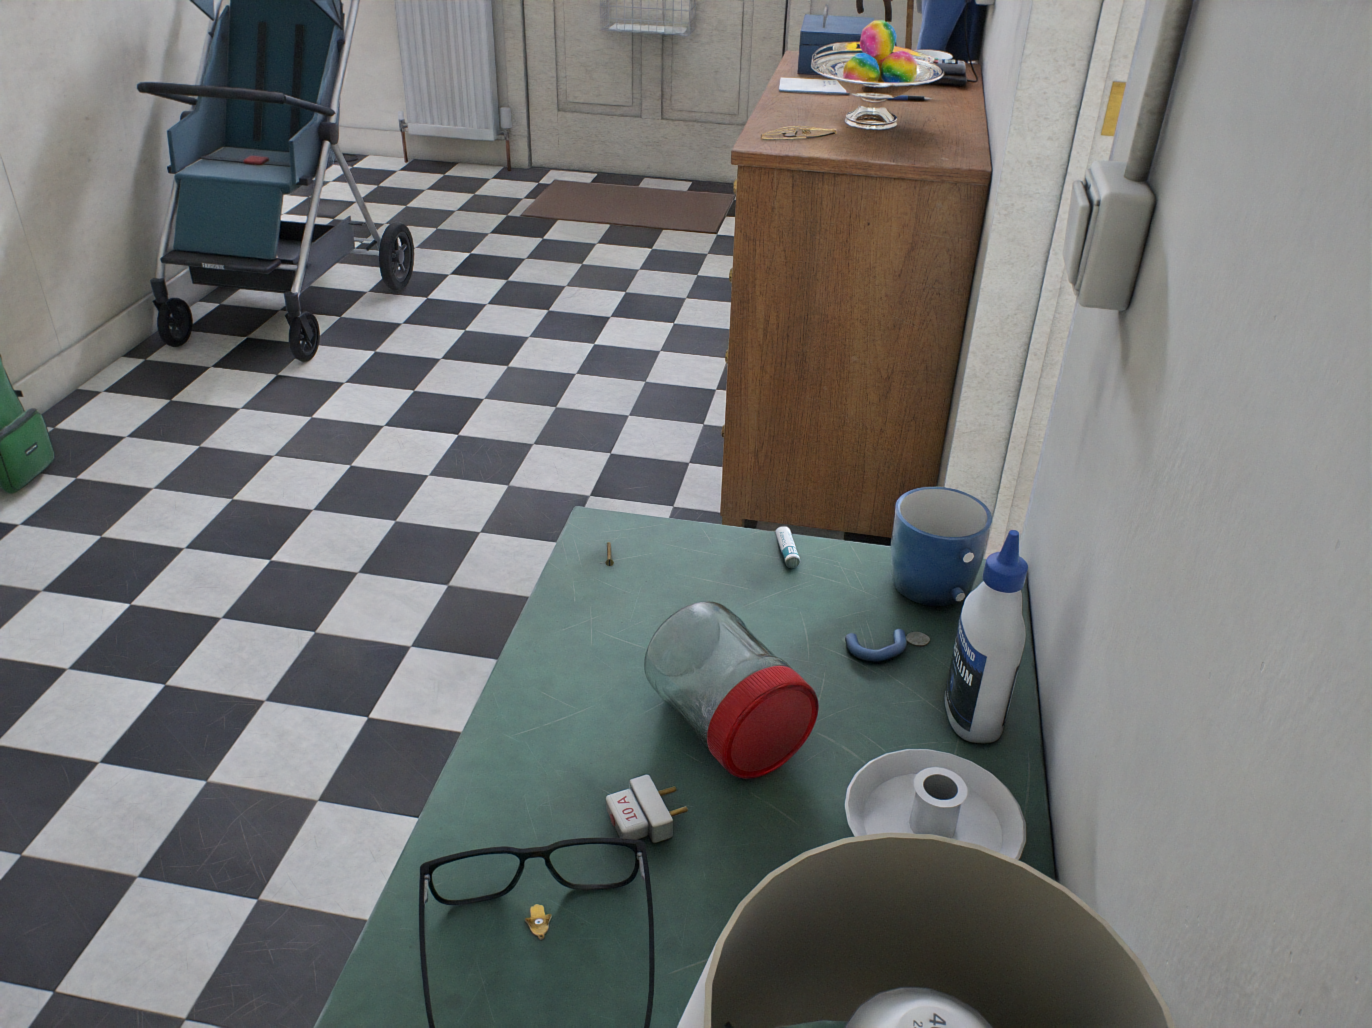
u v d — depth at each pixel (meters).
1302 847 0.393
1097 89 1.723
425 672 2.165
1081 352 0.925
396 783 1.932
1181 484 0.594
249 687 2.120
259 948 1.662
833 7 4.216
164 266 3.179
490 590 2.381
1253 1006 0.417
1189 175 0.657
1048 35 1.705
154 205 3.313
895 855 0.389
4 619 2.266
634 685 0.905
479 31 4.419
